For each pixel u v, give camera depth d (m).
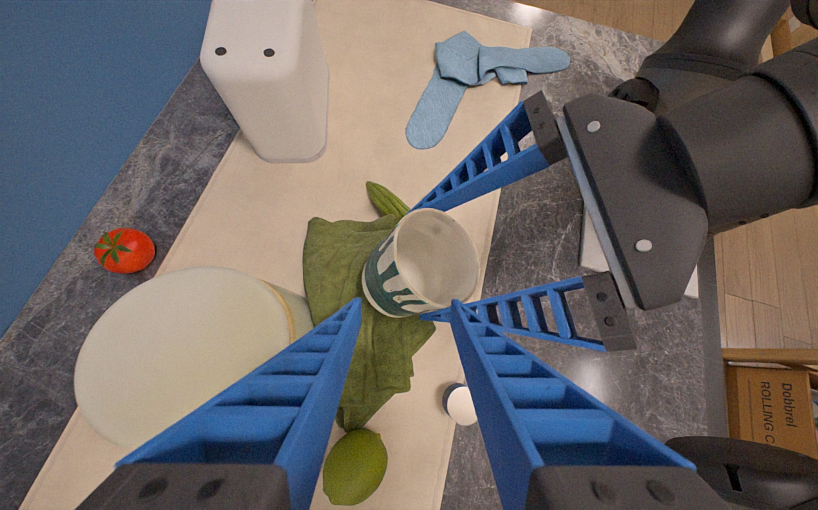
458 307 0.159
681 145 0.119
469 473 0.339
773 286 1.312
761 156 0.106
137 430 0.188
